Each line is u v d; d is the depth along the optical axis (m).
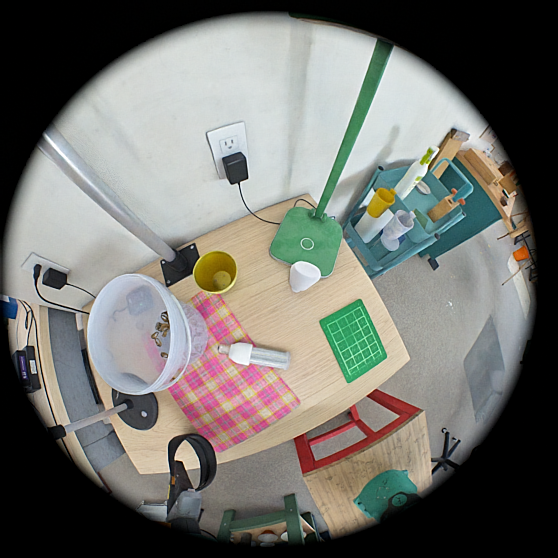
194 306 0.416
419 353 1.028
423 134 0.398
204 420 0.332
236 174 0.307
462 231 0.789
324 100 0.236
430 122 0.337
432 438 0.774
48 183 0.122
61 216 0.180
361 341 0.388
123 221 0.221
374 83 0.126
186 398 0.347
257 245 0.466
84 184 0.132
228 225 0.486
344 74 0.183
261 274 0.442
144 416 0.308
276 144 0.312
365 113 0.175
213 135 0.235
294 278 0.339
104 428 0.307
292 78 0.181
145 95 0.125
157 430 0.315
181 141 0.220
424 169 0.375
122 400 0.316
